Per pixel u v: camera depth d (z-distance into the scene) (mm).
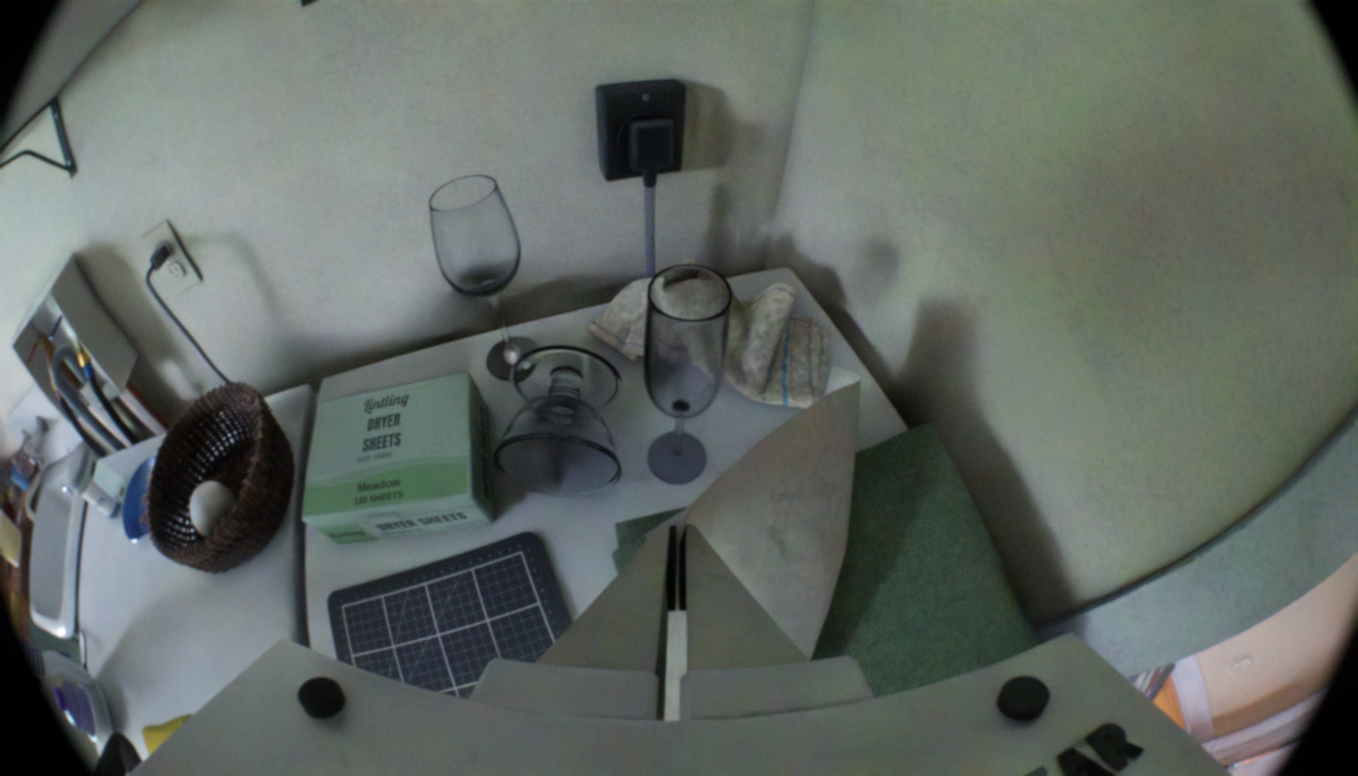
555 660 60
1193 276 164
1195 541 166
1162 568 196
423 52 352
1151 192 182
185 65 186
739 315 524
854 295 583
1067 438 306
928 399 488
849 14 408
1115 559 249
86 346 214
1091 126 213
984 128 314
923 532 297
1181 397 188
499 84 419
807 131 572
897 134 421
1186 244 165
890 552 293
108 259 235
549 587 345
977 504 431
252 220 374
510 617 323
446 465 344
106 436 288
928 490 316
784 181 668
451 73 385
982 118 312
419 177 460
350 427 356
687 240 701
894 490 321
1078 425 293
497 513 386
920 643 249
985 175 333
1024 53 240
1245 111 77
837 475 234
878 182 476
